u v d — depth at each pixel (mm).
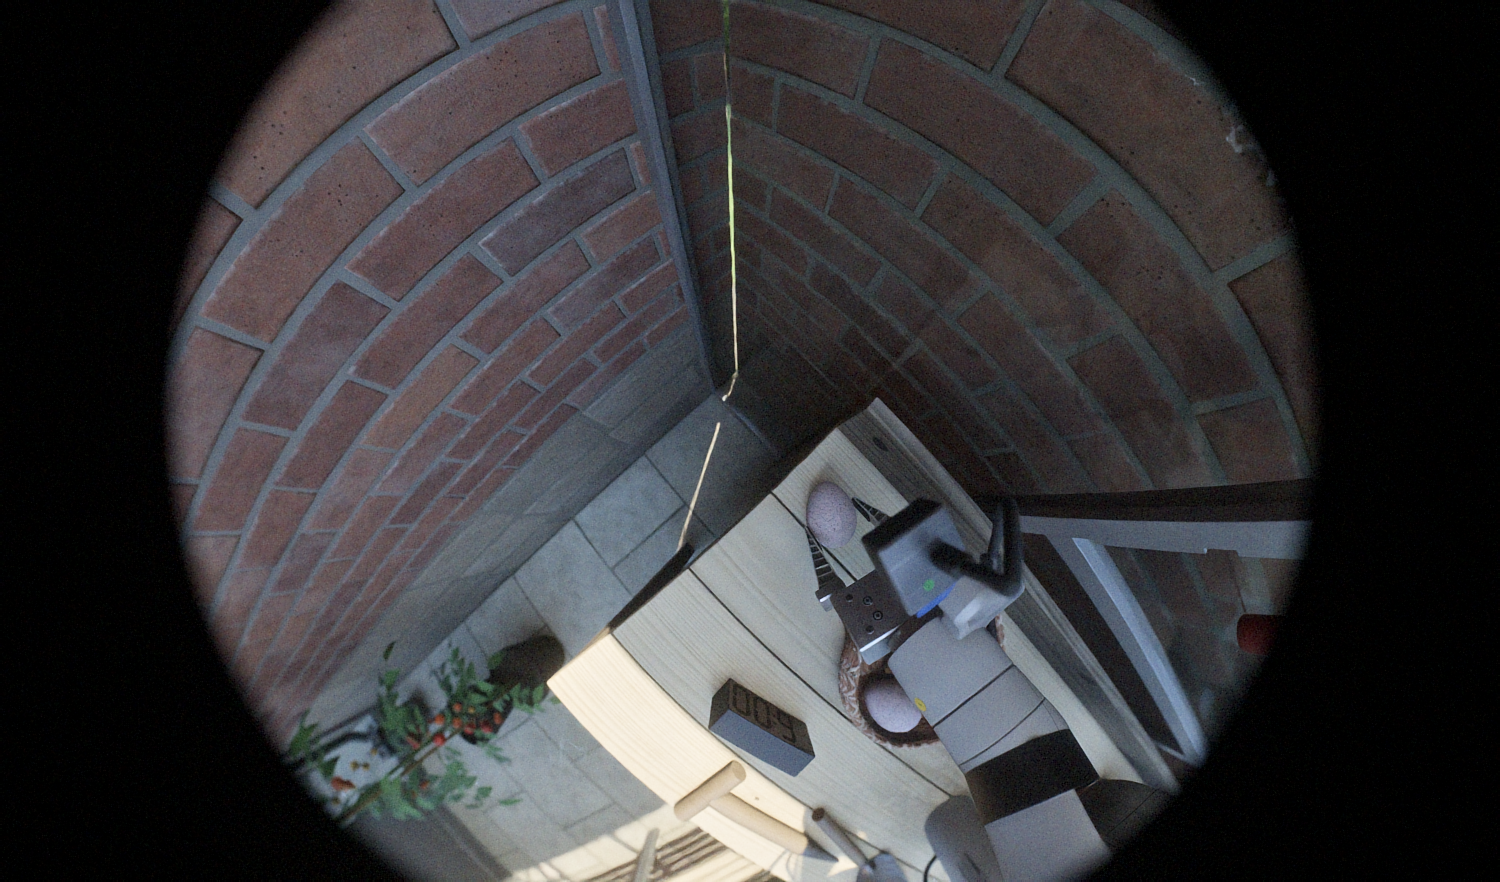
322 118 69
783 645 306
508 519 731
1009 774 68
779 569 331
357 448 250
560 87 180
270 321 108
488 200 217
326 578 275
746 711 246
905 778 242
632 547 1132
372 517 322
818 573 263
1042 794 53
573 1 125
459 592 777
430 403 318
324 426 197
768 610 318
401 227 168
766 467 1229
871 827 218
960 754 94
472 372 351
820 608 318
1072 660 216
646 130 258
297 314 128
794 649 304
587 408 668
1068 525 177
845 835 204
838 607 206
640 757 256
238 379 97
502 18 105
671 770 252
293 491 185
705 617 315
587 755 849
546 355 449
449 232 208
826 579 253
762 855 206
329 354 171
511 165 208
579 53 165
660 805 785
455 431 388
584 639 1014
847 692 251
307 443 184
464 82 126
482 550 727
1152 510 110
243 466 120
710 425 1274
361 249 151
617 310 501
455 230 211
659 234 434
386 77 84
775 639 308
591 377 593
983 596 124
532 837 651
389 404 264
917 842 201
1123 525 128
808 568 332
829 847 209
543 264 325
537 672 794
